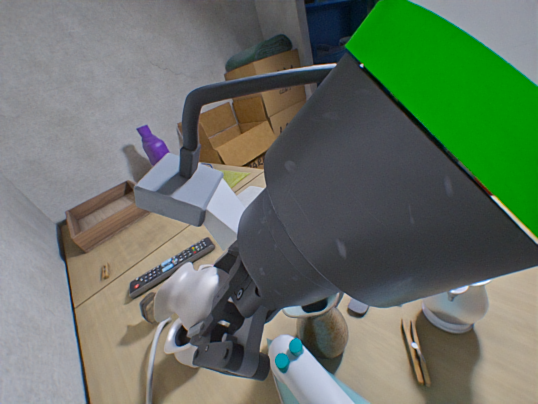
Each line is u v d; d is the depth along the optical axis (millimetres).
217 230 124
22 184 953
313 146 70
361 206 60
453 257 57
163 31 1218
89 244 748
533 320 264
